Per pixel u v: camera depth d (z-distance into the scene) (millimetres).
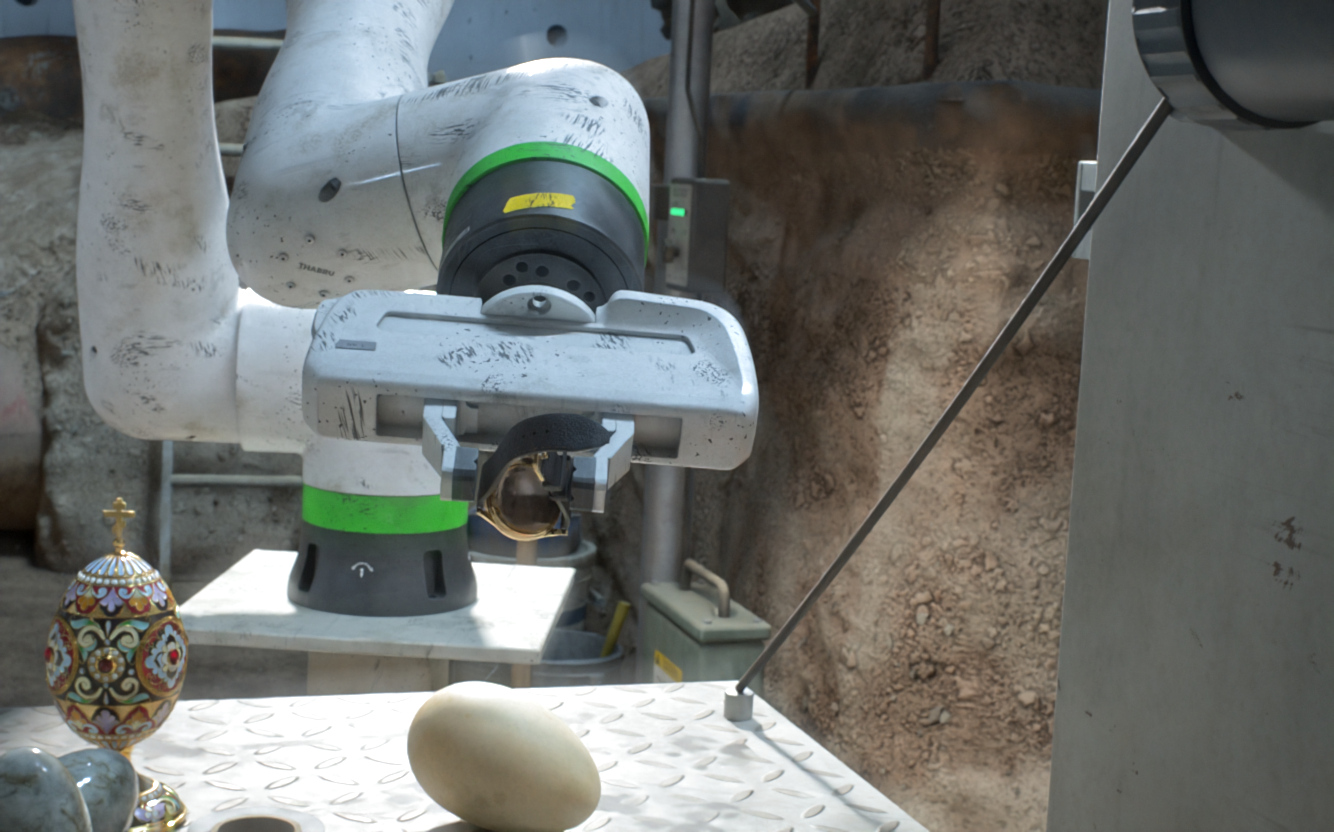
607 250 885
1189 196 768
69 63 7461
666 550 3320
